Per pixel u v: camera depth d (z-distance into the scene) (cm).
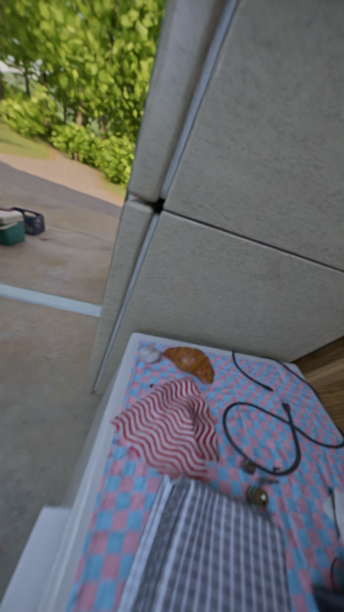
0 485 71.0
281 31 19.2
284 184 28.9
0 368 104.4
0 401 92.2
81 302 169.0
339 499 30.8
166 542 19.1
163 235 35.6
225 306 49.4
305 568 24.6
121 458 28.0
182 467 28.8
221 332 58.0
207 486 23.7
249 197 30.4
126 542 21.9
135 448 29.3
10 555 60.1
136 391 37.2
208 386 43.5
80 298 174.4
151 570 18.1
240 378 48.6
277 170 27.6
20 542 62.6
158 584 16.5
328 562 25.7
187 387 38.8
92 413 100.2
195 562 18.4
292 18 18.6
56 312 151.1
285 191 29.6
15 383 100.6
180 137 26.1
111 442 29.3
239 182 28.9
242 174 28.2
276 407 44.5
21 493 71.0
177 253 38.3
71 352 125.9
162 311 51.7
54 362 116.7
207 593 17.2
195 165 27.5
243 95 22.4
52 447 84.3
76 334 139.4
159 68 21.2
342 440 42.7
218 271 41.2
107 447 28.7
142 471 27.5
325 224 33.1
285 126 24.2
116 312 52.8
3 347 114.6
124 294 47.9
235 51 20.2
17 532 63.9
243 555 20.1
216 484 29.0
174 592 16.4
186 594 16.7
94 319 157.7
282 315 51.2
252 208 31.6
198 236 35.5
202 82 22.5
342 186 28.8
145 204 33.4
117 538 21.9
